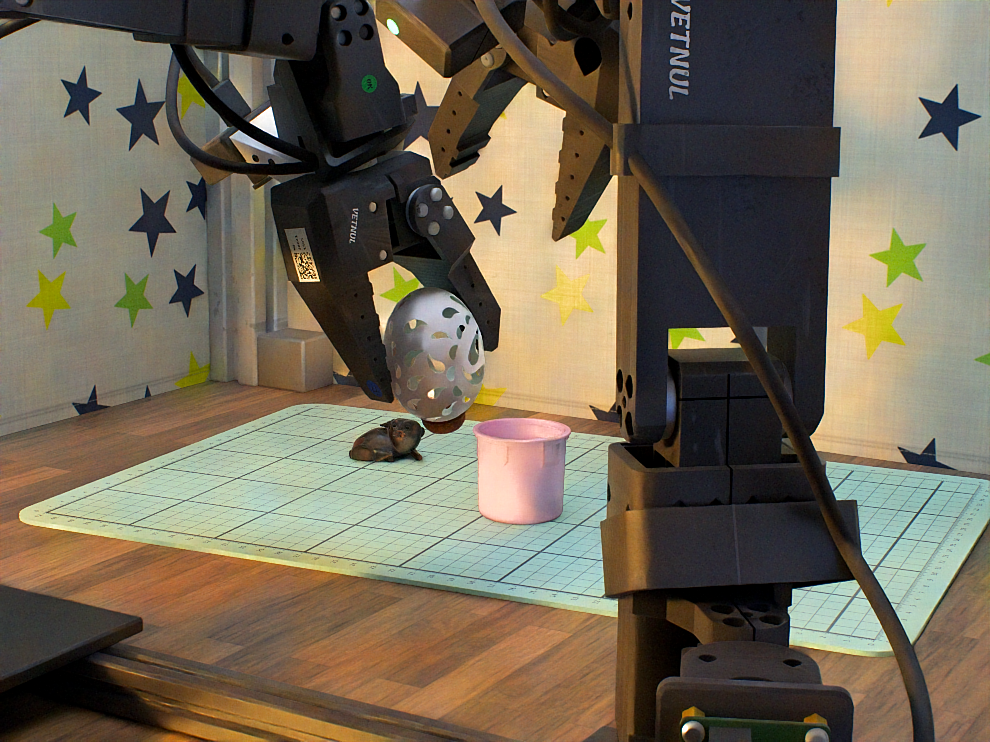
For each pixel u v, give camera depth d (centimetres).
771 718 39.6
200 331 121.5
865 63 99.9
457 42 55.8
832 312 103.4
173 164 117.1
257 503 91.5
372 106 69.8
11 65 103.6
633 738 48.6
